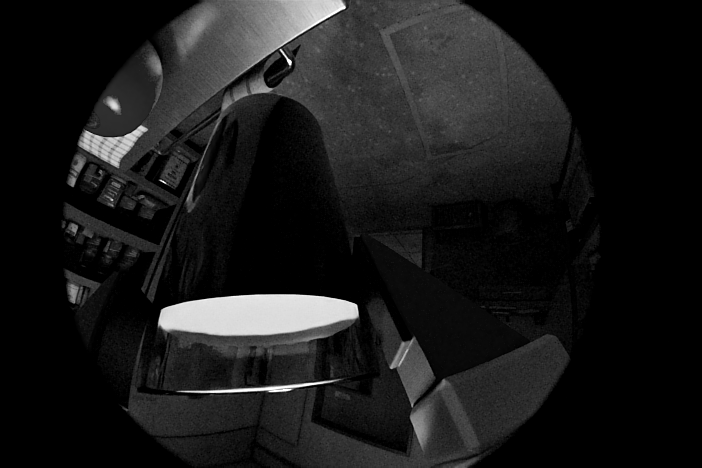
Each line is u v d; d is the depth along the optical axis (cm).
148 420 155.9
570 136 110.2
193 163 183.9
